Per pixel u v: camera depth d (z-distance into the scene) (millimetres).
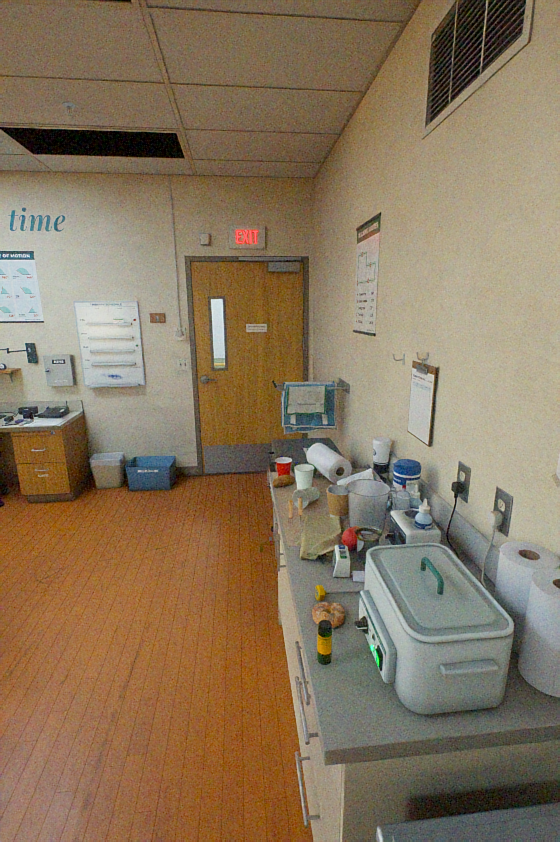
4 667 2155
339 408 3339
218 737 1796
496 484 1311
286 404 3020
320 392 3025
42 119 2745
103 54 2051
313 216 4099
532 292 1123
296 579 1334
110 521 3635
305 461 2552
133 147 3217
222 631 2386
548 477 1088
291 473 2190
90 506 3915
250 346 4343
